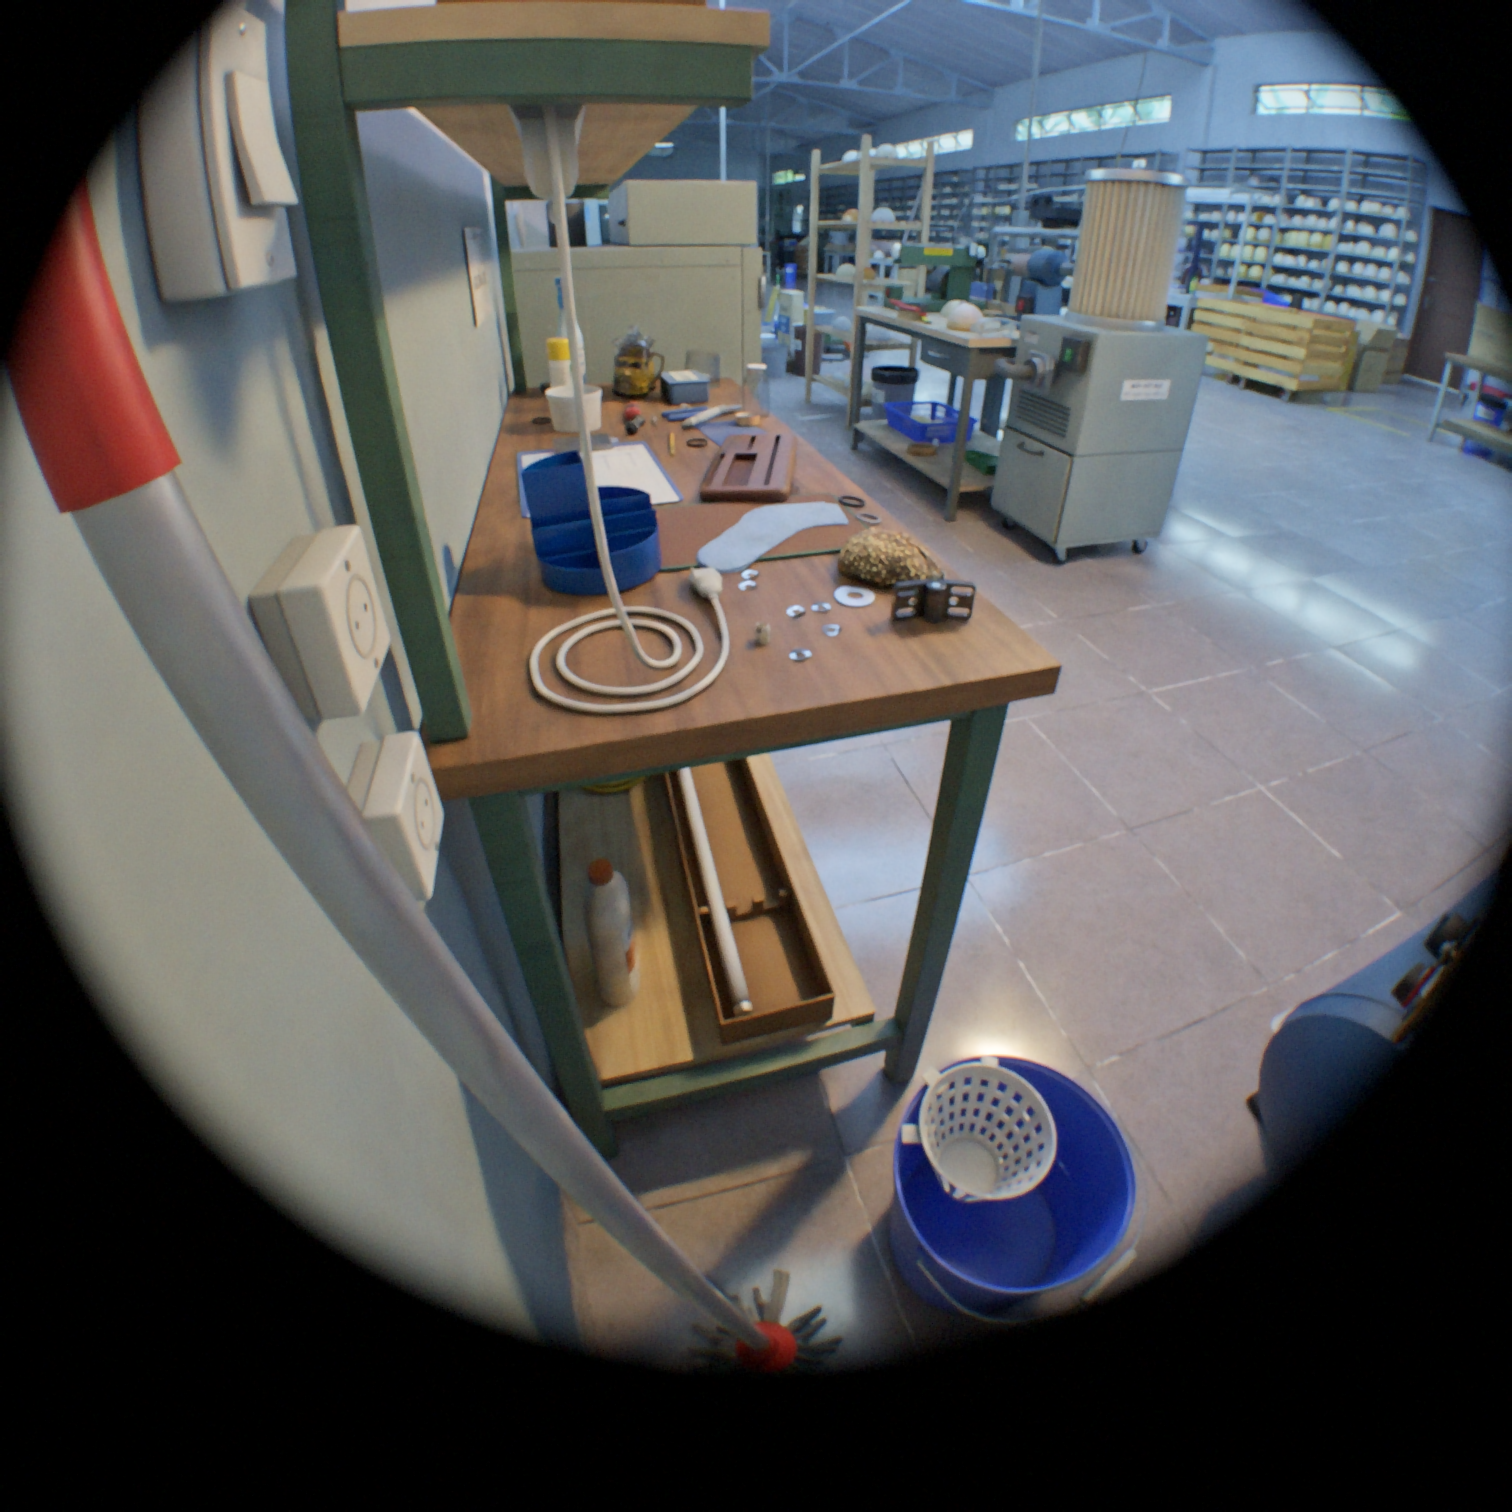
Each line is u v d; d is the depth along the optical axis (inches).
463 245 42.43
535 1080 9.81
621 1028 36.76
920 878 54.53
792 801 62.01
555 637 26.10
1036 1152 28.32
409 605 18.48
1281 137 350.61
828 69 674.99
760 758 56.85
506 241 58.59
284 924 10.90
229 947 9.05
